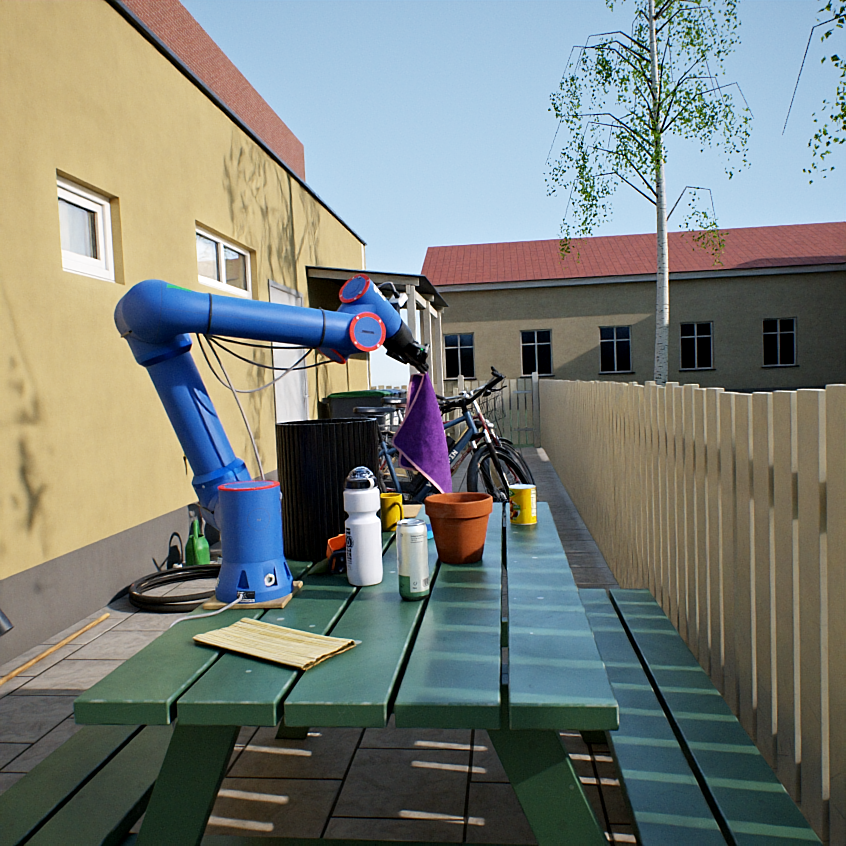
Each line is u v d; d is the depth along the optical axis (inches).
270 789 81.21
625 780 49.57
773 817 44.83
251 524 53.95
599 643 74.97
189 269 201.23
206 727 44.05
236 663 43.02
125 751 56.40
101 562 152.84
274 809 77.35
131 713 38.48
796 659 56.81
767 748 63.38
